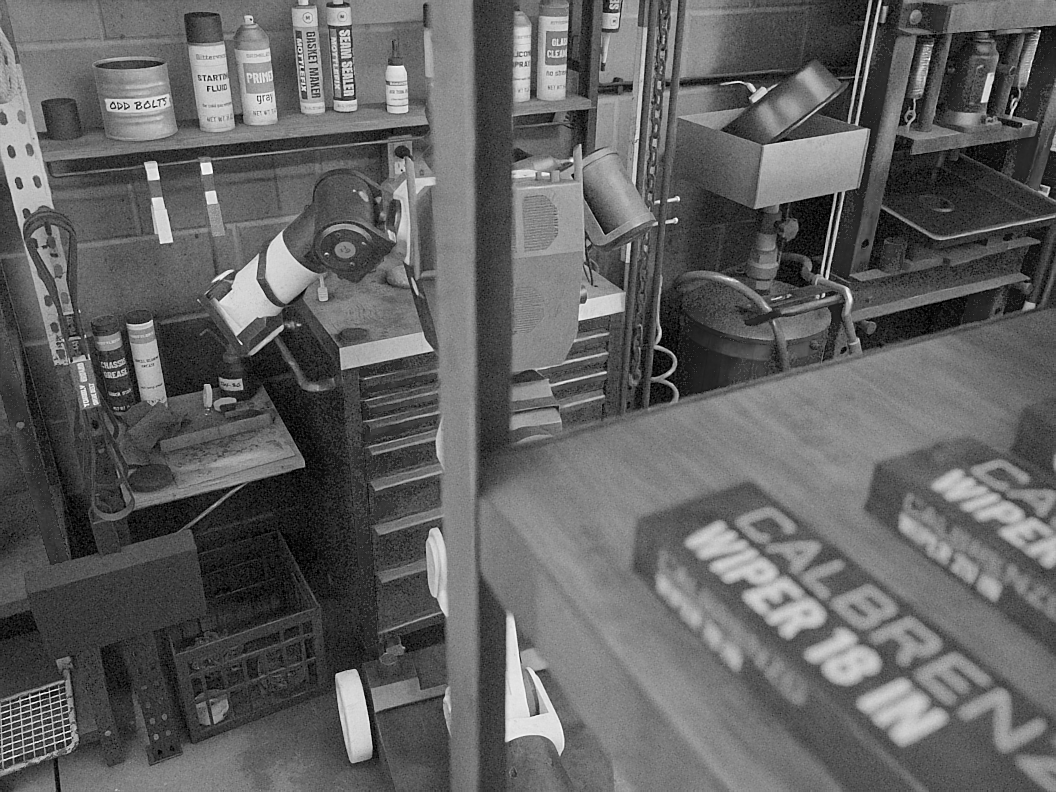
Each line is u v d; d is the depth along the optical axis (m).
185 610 1.971
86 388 1.600
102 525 1.784
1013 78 2.684
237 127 1.885
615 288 2.157
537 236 1.366
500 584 0.442
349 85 1.989
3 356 1.634
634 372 2.281
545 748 1.784
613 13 2.152
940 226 2.693
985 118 2.618
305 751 2.181
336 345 1.877
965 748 0.290
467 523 0.457
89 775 2.111
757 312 2.483
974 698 0.307
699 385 2.578
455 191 0.383
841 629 0.334
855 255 2.652
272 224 2.187
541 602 0.401
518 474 0.462
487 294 0.438
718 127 2.481
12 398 1.672
